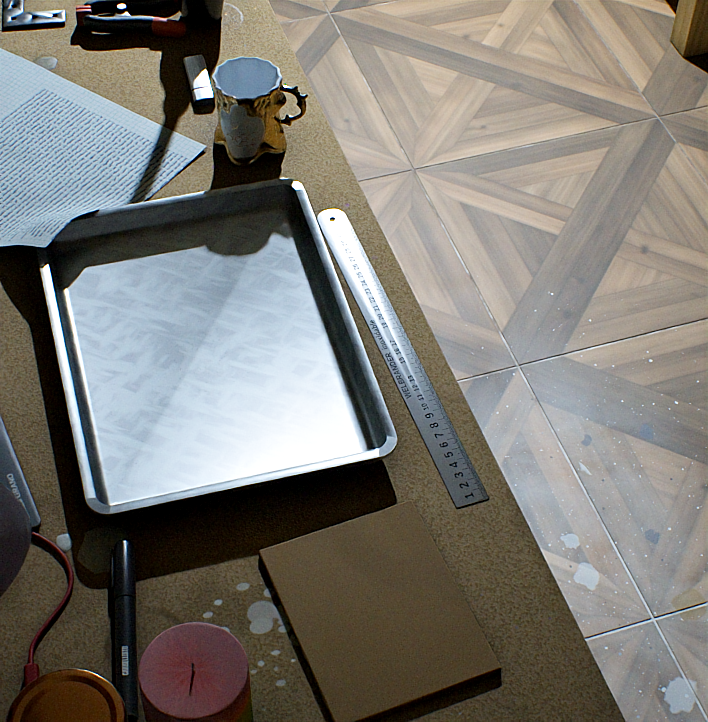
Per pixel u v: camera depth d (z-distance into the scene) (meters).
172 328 1.194
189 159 1.326
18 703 0.888
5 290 1.221
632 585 2.052
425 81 2.762
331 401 1.147
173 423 1.130
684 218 2.531
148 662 0.887
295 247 1.255
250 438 1.122
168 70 1.411
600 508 2.136
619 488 2.159
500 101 2.727
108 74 1.405
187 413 1.137
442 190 2.568
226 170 1.320
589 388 2.282
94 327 1.193
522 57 2.813
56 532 1.066
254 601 1.031
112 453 1.111
